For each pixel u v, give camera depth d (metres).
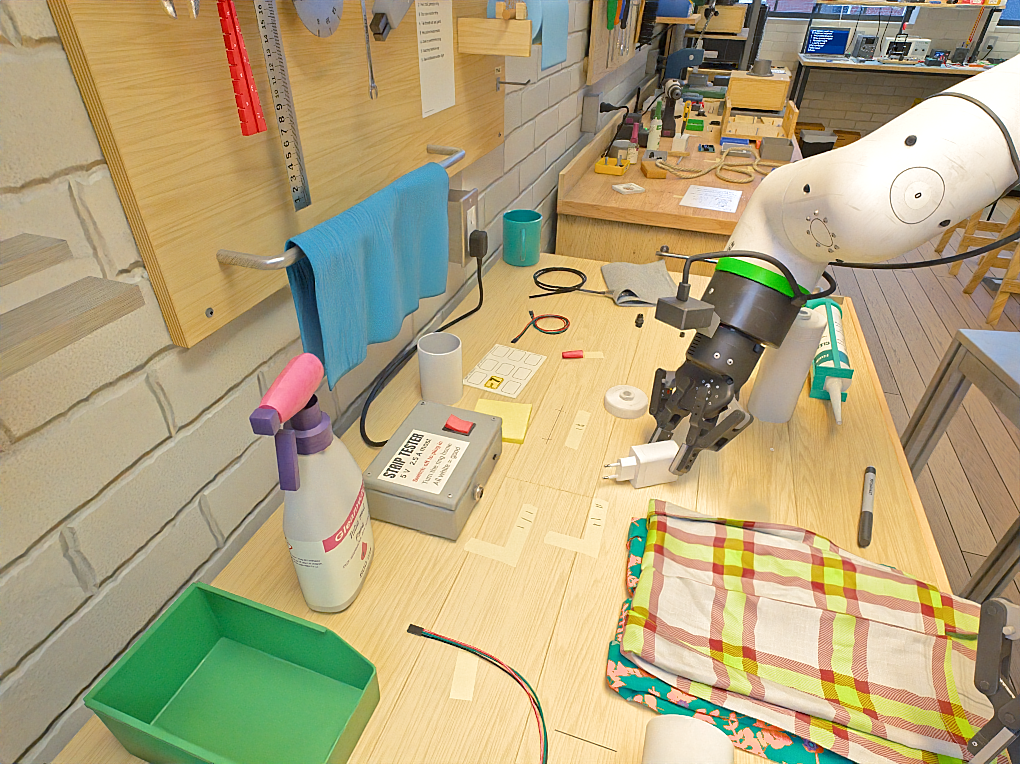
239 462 0.603
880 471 0.720
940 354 2.702
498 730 0.462
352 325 0.583
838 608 0.534
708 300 0.634
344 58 0.608
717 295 0.624
